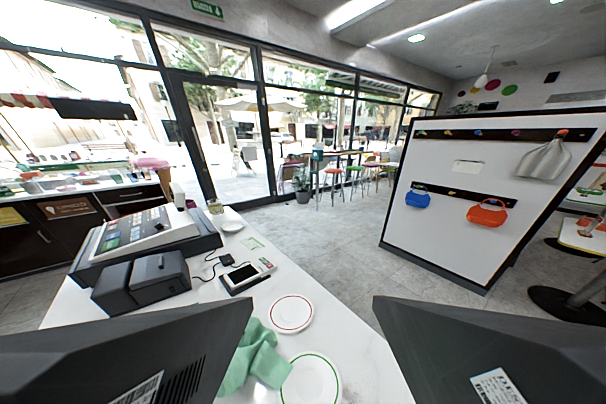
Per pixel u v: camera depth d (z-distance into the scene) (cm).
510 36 280.8
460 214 137.7
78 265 55.8
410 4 200.6
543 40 293.1
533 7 215.9
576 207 285.6
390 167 441.1
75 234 169.1
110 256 58.1
